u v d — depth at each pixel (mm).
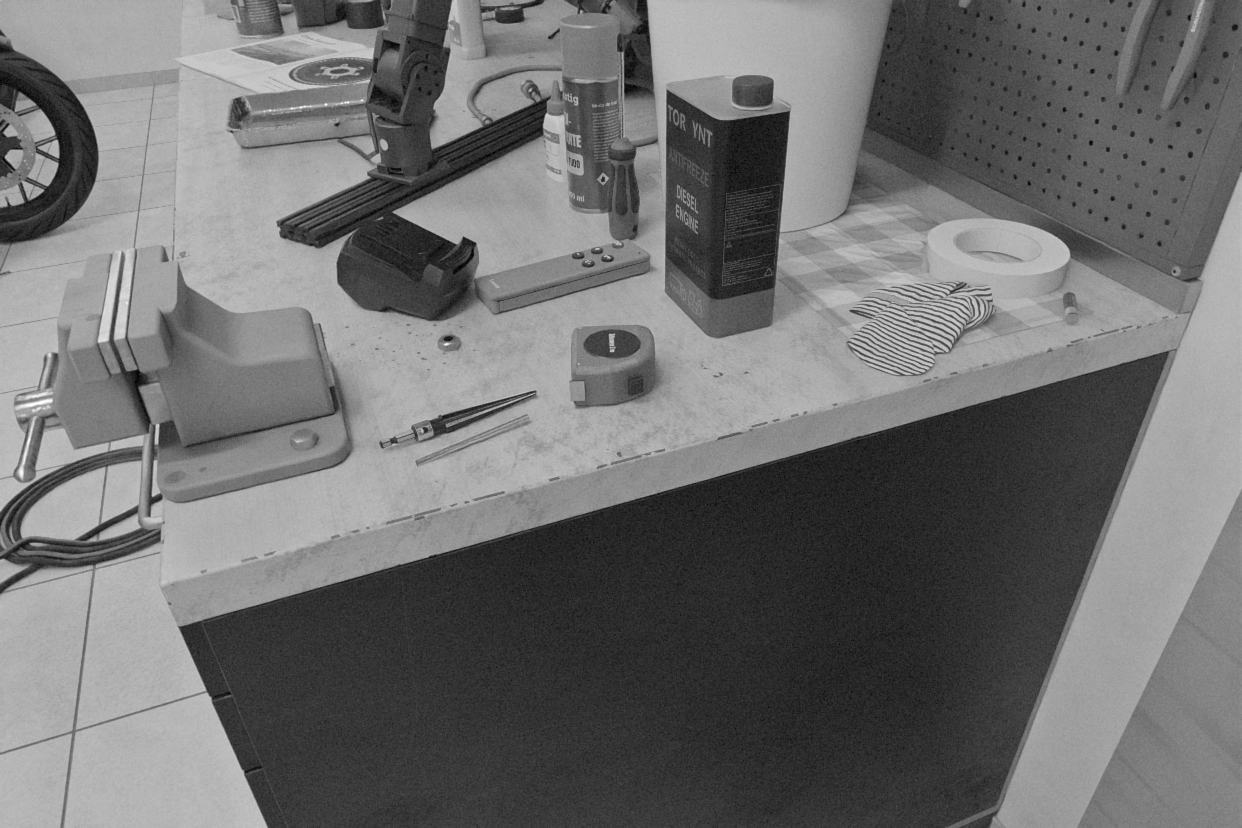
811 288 851
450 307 838
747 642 815
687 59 874
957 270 834
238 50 1683
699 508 697
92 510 1958
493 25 1828
